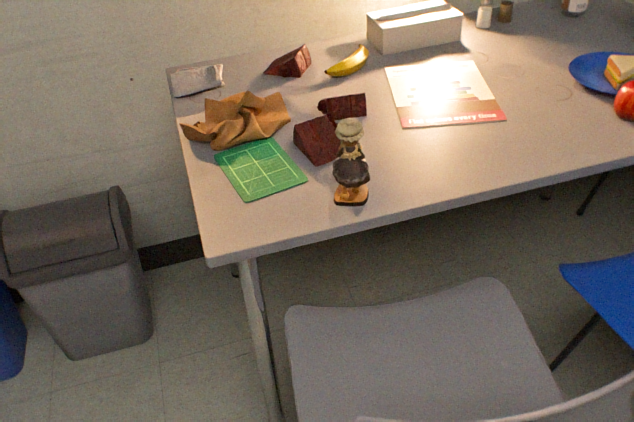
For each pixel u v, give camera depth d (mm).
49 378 1662
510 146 1123
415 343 1130
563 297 1764
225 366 1652
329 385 1058
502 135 1154
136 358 1695
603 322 1683
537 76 1330
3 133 1548
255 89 1375
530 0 1752
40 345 1757
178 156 1741
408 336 1143
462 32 1543
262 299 1118
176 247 1953
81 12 1417
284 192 1059
